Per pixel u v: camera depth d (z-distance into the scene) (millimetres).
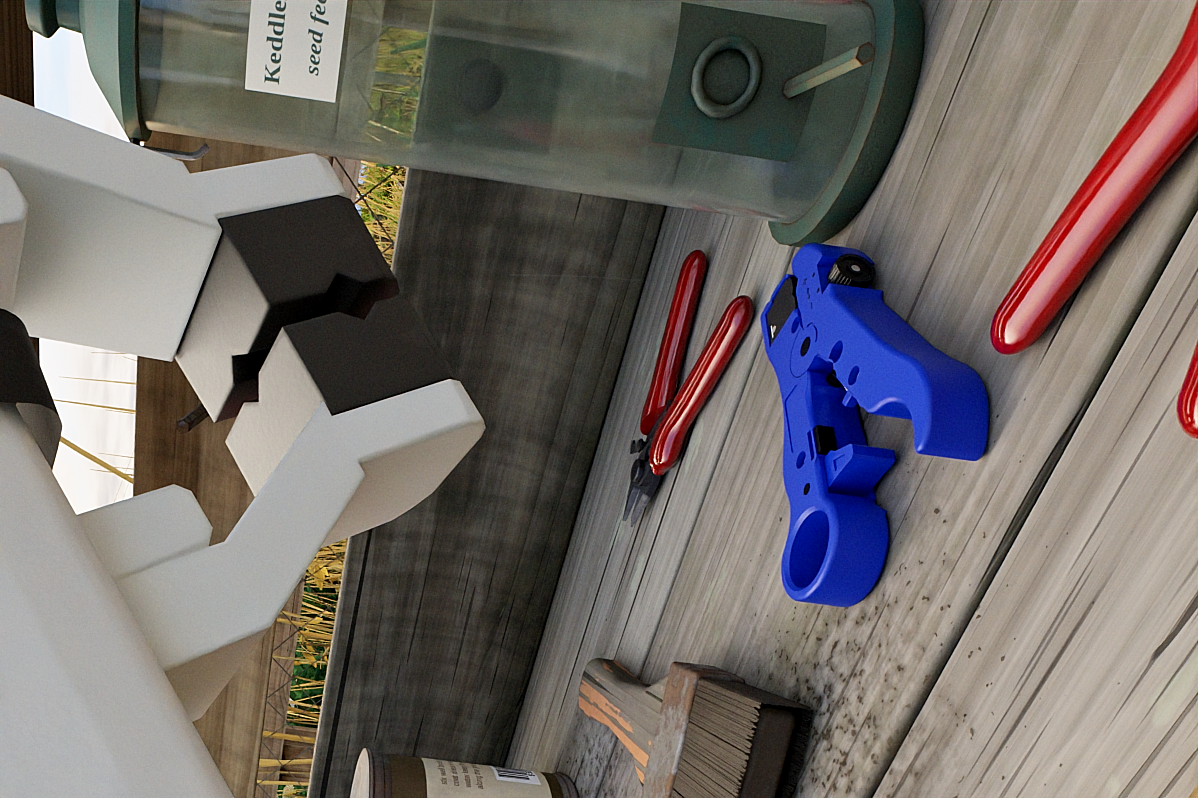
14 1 501
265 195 98
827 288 343
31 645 67
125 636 71
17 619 67
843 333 330
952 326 306
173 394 624
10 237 87
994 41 301
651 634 517
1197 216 226
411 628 710
